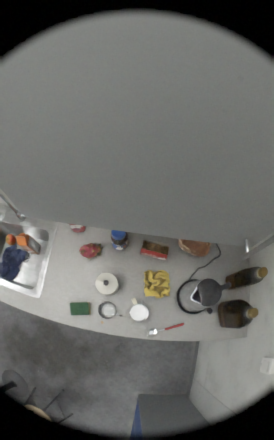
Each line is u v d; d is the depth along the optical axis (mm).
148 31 88
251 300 891
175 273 949
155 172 248
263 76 98
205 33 80
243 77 107
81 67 122
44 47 96
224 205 290
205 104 145
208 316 852
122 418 1130
